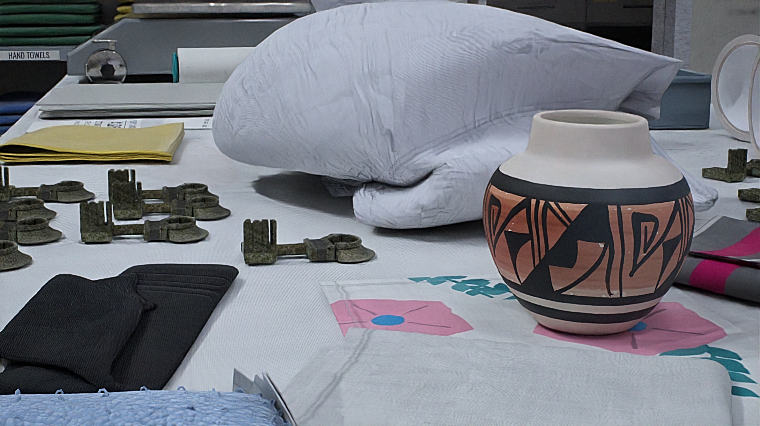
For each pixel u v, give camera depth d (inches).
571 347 18.20
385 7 28.31
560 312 19.17
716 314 20.76
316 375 17.28
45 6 103.40
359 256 24.62
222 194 31.91
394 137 26.42
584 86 28.11
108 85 54.29
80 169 35.60
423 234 27.33
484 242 26.48
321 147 27.75
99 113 47.04
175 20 59.68
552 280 18.77
